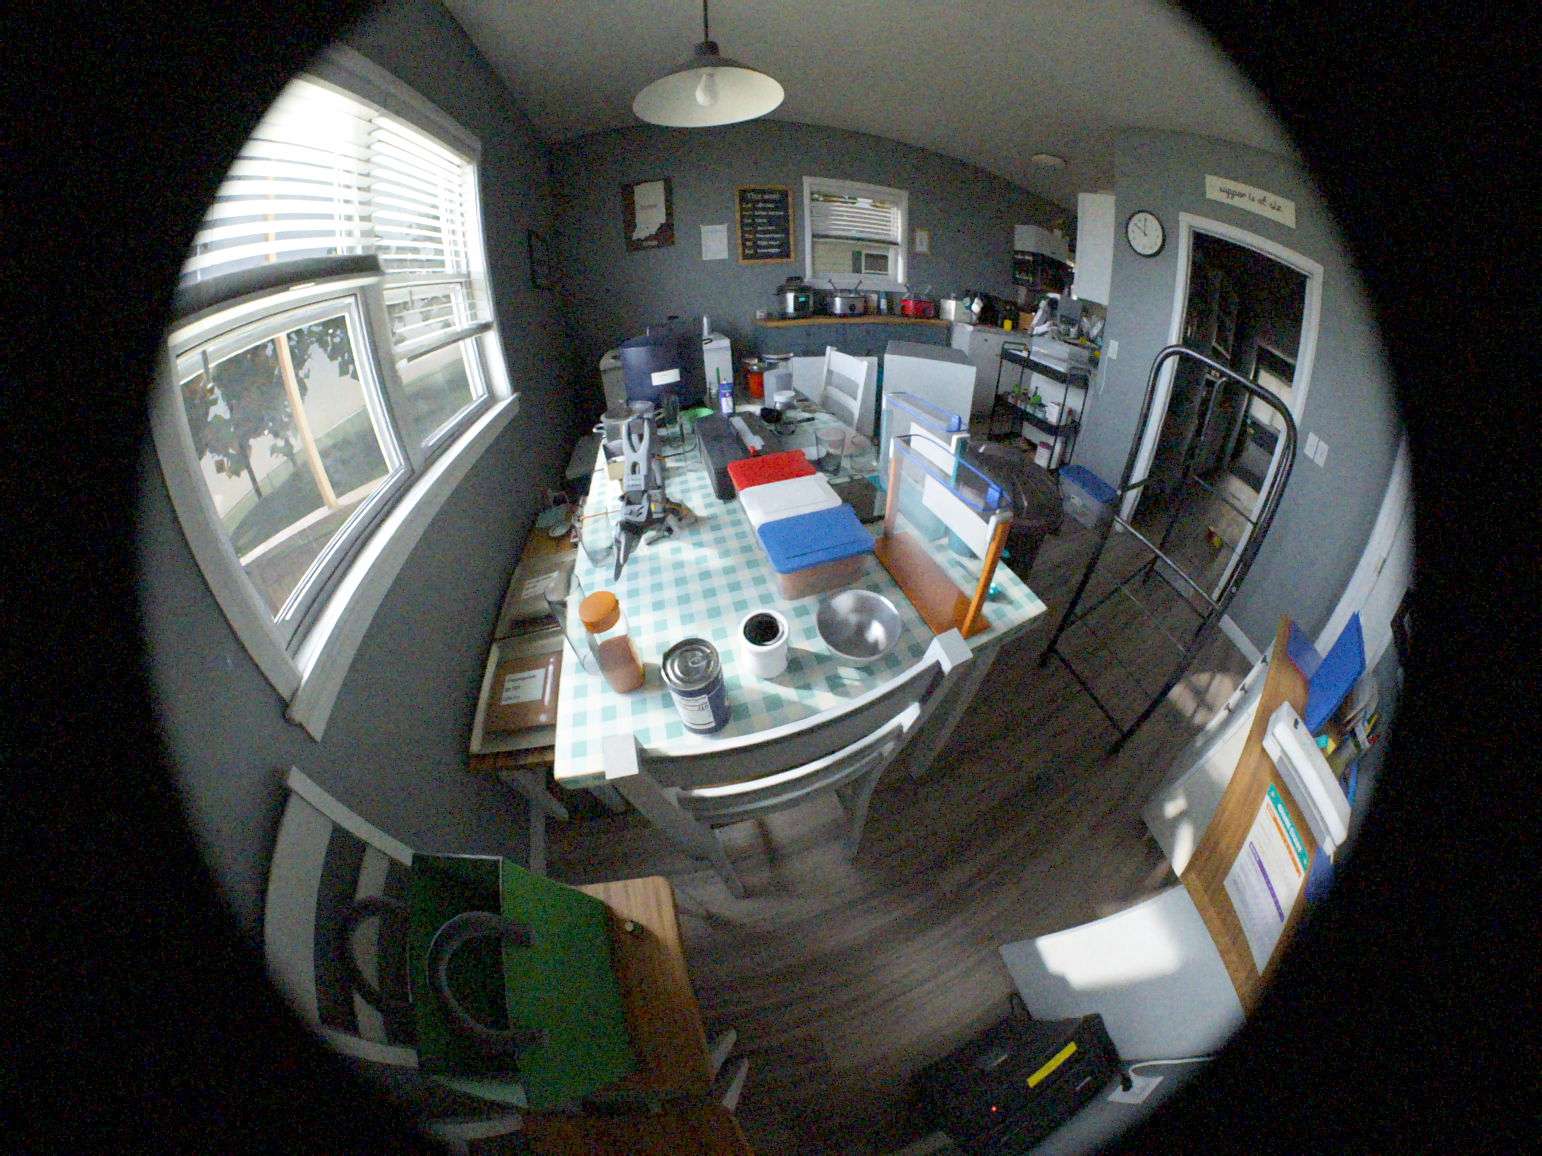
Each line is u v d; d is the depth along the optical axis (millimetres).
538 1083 109
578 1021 239
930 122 1891
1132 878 612
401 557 624
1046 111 1155
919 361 1983
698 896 843
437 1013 130
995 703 1266
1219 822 216
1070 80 728
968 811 975
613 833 976
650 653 612
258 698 166
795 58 1214
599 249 2383
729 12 768
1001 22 543
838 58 1189
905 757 1158
